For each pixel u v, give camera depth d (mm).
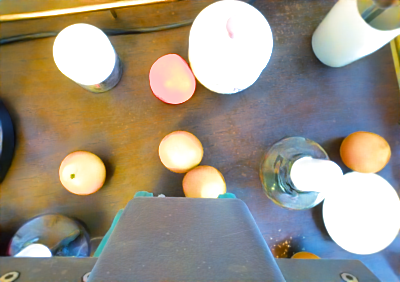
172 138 273
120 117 319
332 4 343
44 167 310
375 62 339
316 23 340
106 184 312
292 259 76
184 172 287
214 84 274
